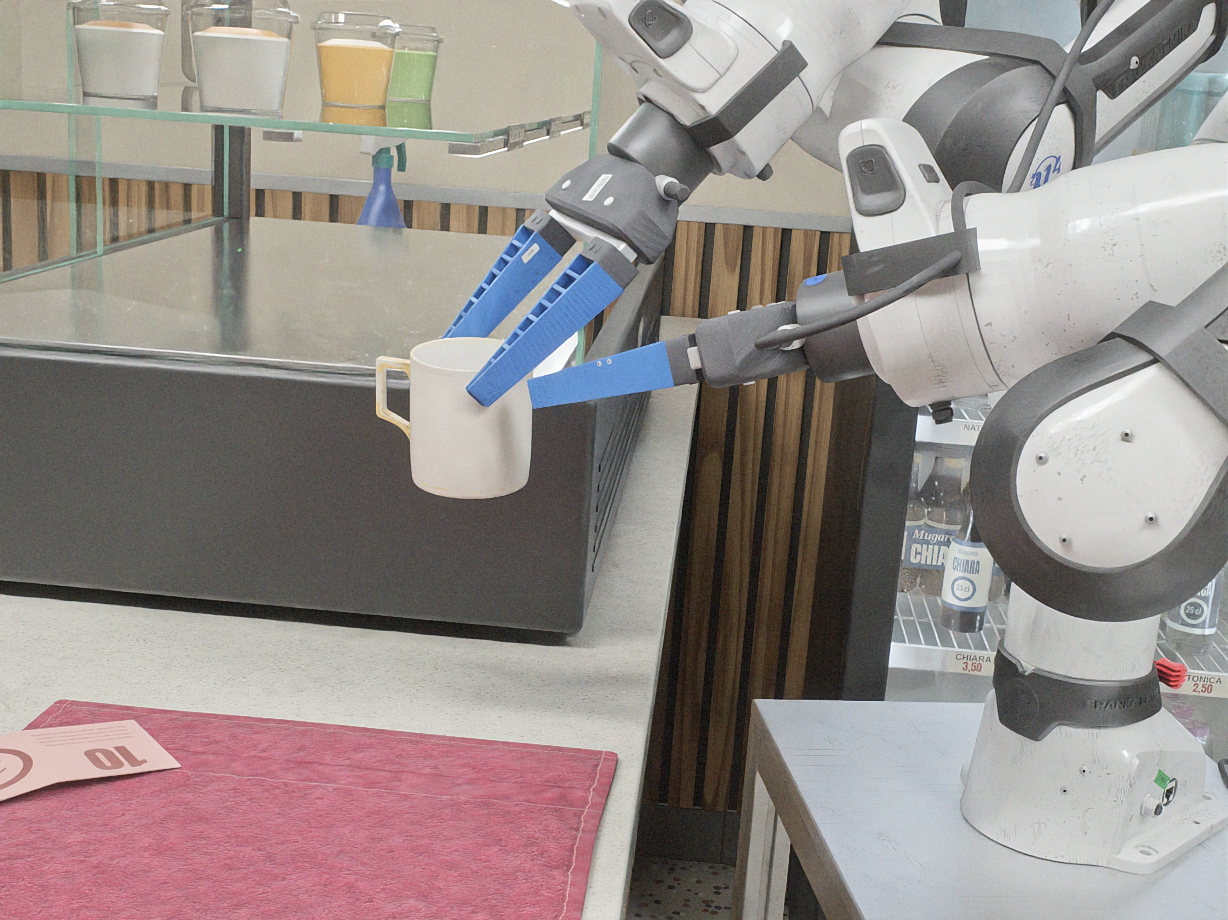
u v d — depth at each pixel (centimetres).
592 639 102.8
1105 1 71.3
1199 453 53.8
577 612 99.5
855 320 69.1
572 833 75.6
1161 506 54.0
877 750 132.2
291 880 69.6
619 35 76.4
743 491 251.0
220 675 92.8
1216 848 118.8
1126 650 112.7
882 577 187.8
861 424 195.2
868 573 187.8
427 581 99.7
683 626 257.4
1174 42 84.2
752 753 141.1
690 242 242.1
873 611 188.9
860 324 68.4
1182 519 54.0
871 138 67.0
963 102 77.1
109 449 99.4
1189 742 120.6
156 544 100.7
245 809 75.9
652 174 78.2
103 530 100.8
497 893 69.7
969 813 120.3
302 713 88.2
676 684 261.1
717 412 248.2
